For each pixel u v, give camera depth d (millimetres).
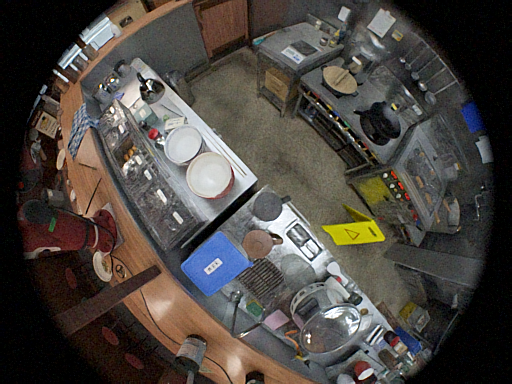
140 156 656
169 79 1353
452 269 632
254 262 755
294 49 850
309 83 1022
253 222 791
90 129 588
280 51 894
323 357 711
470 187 658
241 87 1717
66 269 1062
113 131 654
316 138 1664
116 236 513
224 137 1656
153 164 645
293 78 1025
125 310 1456
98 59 642
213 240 618
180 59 1332
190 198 774
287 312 749
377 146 981
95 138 631
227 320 596
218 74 1738
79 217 362
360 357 587
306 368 599
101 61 690
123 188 635
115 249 527
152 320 495
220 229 787
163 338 699
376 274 1533
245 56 1773
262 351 548
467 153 577
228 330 515
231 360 488
